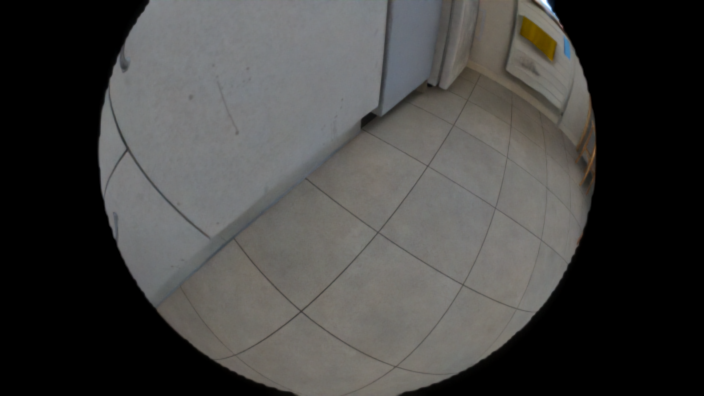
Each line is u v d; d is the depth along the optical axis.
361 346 0.316
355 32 0.404
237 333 0.299
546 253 0.387
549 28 0.527
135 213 0.168
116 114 0.102
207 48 0.196
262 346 0.287
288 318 0.366
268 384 0.137
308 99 0.408
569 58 0.473
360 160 0.714
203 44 0.188
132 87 0.118
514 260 0.422
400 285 0.434
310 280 0.446
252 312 0.361
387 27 0.480
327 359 0.283
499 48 1.078
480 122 0.879
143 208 0.185
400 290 0.425
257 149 0.364
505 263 0.425
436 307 0.378
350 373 0.245
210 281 0.398
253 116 0.322
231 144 0.310
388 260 0.484
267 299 0.396
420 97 0.993
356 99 0.548
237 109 0.289
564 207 0.496
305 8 0.279
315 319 0.371
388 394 0.129
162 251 0.233
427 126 0.840
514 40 0.890
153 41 0.117
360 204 0.601
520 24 0.769
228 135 0.297
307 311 0.385
